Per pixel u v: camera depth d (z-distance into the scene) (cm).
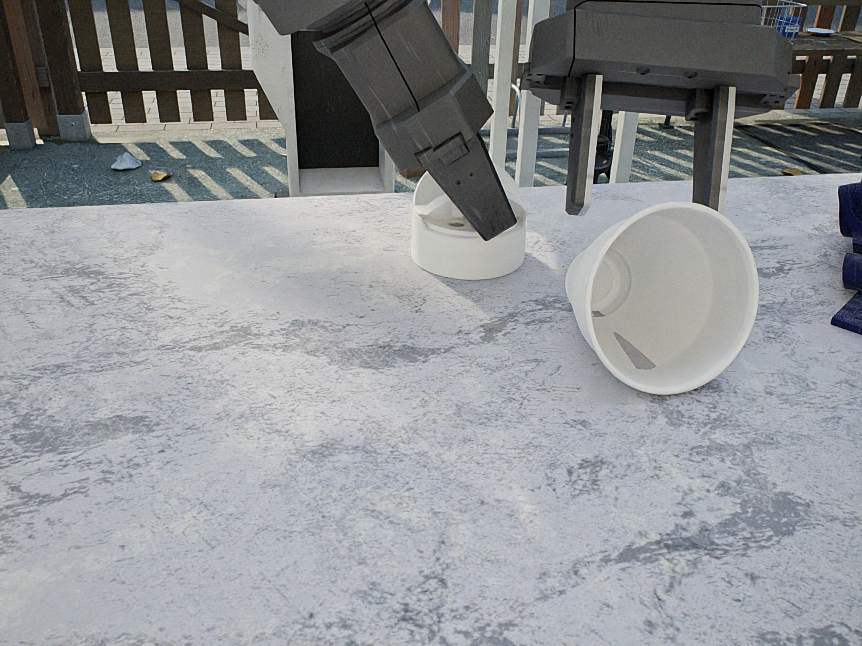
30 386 33.6
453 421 32.3
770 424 32.7
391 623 23.5
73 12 308.9
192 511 27.3
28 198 271.1
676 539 26.8
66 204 267.3
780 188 58.6
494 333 38.7
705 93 36.7
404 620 23.6
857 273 42.2
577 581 25.1
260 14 69.1
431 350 37.1
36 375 34.4
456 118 36.7
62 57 313.3
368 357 36.4
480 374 35.4
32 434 30.8
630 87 38.4
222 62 328.6
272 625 23.3
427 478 29.2
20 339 36.9
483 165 40.1
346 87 77.1
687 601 24.5
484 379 35.1
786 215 53.8
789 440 31.8
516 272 44.8
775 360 37.2
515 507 28.0
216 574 24.9
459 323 39.4
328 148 80.4
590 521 27.4
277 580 24.8
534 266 45.5
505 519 27.4
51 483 28.4
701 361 35.5
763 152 342.6
